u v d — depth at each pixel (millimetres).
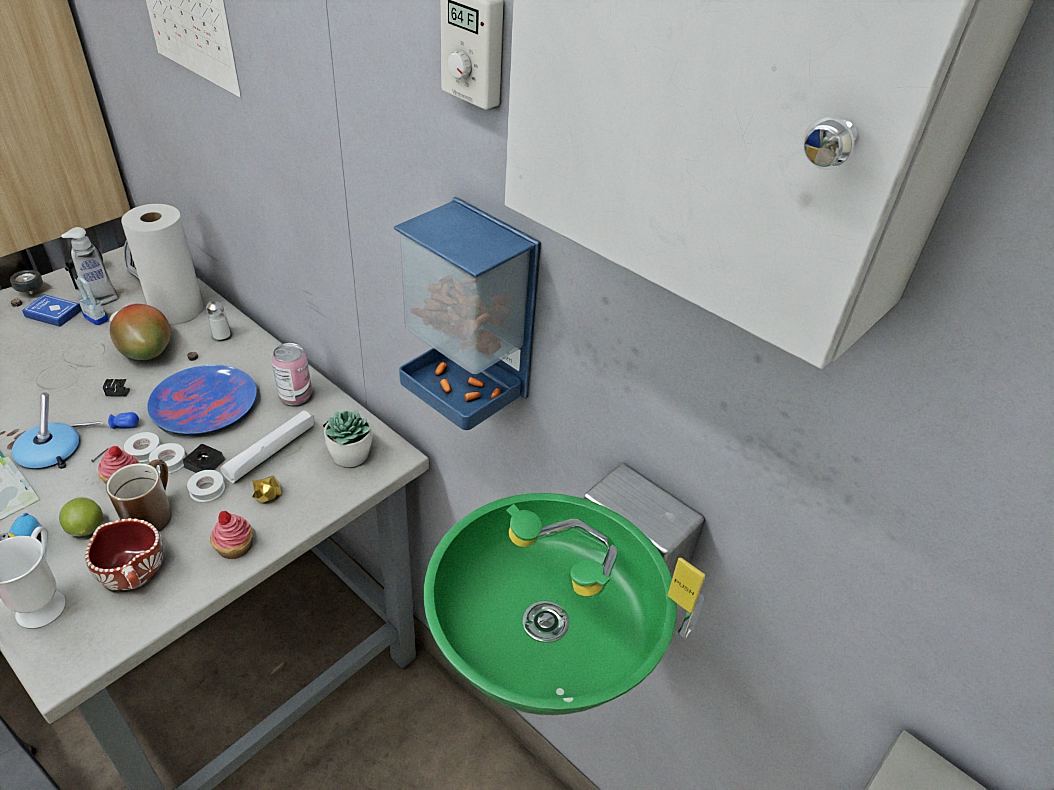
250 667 1940
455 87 962
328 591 2113
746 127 588
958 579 821
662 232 688
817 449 870
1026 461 714
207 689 1892
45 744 1775
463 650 951
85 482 1389
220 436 1490
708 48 580
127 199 1966
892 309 735
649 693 1355
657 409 1016
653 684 1332
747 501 981
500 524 1054
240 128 1431
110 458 1349
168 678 1907
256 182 1484
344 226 1339
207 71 1415
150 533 1262
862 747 1044
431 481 1555
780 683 1100
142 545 1280
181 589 1240
